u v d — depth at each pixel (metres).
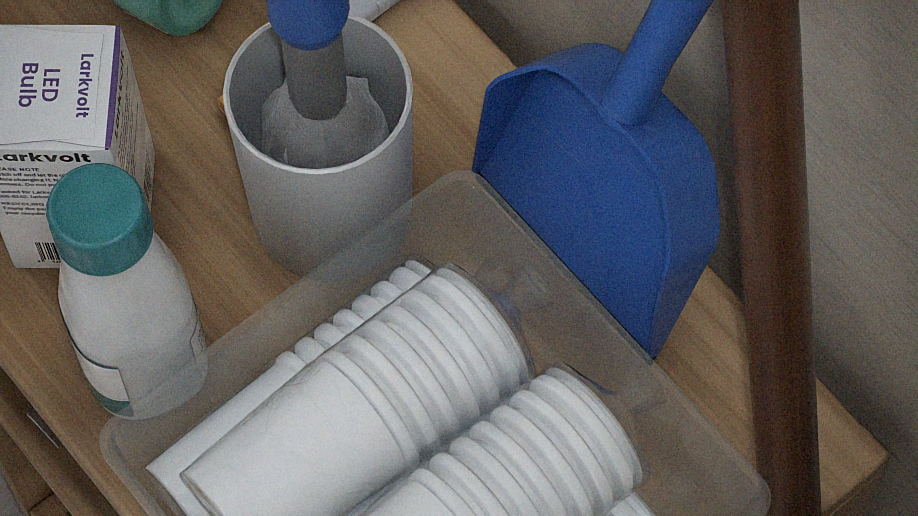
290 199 0.985
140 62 1.114
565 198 1.043
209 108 1.103
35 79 0.975
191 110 1.102
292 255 1.041
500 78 1.000
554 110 1.028
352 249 1.031
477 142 1.051
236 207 1.080
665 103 0.974
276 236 1.032
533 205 1.061
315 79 0.942
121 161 0.987
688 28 0.918
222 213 1.079
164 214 1.079
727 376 1.042
